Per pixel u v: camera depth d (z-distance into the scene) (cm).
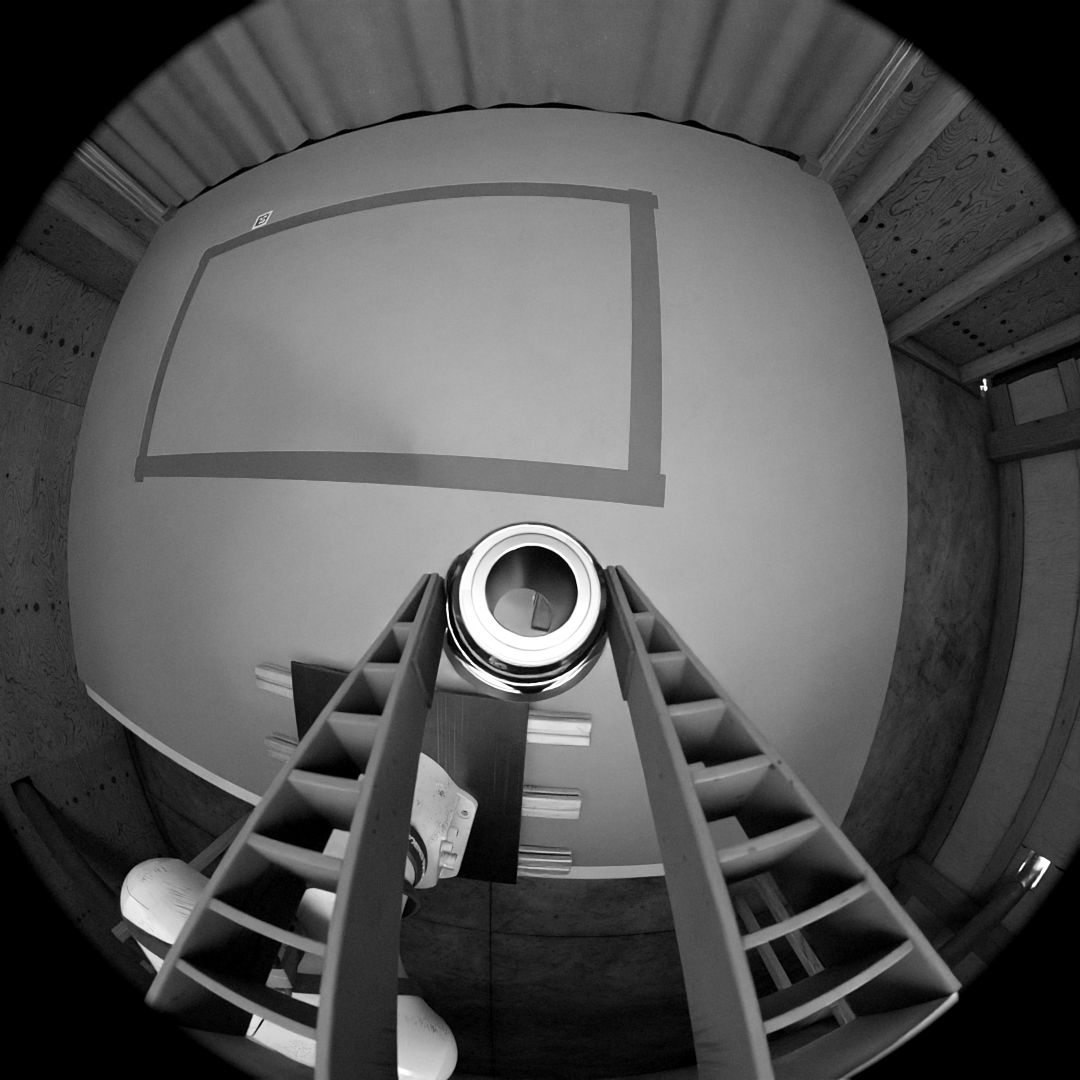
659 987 113.8
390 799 5.2
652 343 46.1
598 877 45.5
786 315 46.2
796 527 45.9
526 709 42.0
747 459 46.0
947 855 87.9
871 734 45.4
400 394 46.1
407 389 46.1
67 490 86.8
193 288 46.6
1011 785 67.0
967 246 47.9
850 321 46.2
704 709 6.1
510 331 46.2
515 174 46.6
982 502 116.9
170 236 47.0
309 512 46.0
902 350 115.2
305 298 46.4
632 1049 111.8
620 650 8.6
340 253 46.5
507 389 46.1
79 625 45.8
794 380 46.1
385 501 46.0
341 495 46.0
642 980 114.0
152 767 115.7
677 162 46.7
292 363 46.2
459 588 8.6
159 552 45.9
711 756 6.5
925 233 56.2
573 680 11.7
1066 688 51.4
